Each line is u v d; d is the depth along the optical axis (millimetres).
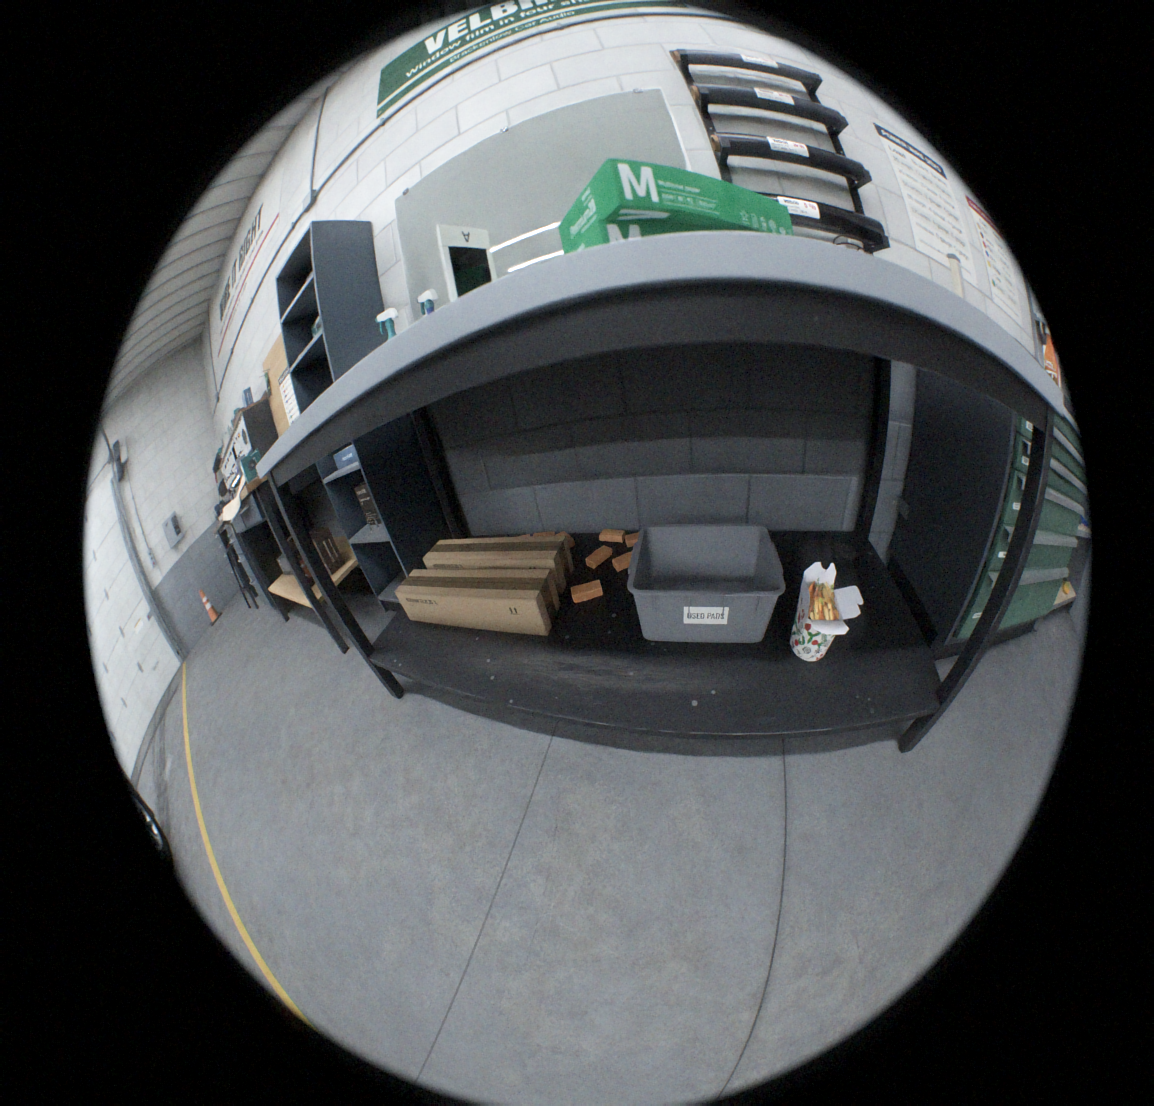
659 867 500
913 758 422
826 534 917
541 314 255
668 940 354
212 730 761
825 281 147
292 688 1078
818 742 609
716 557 840
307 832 522
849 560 791
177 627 1410
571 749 789
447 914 424
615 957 341
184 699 916
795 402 785
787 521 996
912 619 542
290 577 1478
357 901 389
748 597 601
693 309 220
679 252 177
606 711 632
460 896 469
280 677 1149
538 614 803
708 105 286
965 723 361
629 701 640
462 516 1406
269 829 465
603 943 372
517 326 266
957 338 105
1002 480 230
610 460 1080
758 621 631
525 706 675
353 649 1267
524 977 304
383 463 1062
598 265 199
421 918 401
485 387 1045
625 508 1164
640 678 681
